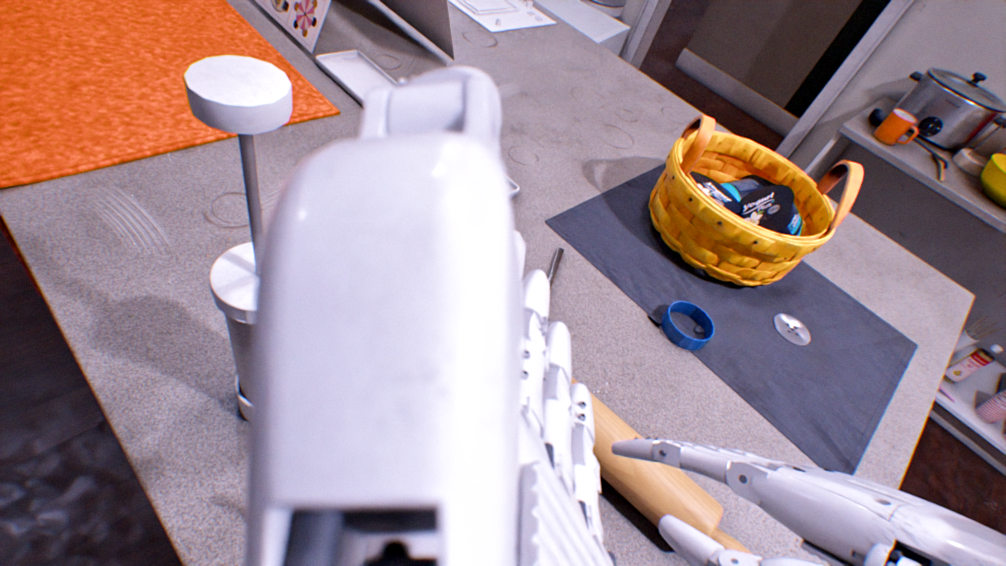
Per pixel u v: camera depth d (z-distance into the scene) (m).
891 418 0.683
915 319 0.849
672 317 0.700
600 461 0.492
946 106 1.825
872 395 0.701
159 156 0.654
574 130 0.969
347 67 0.901
